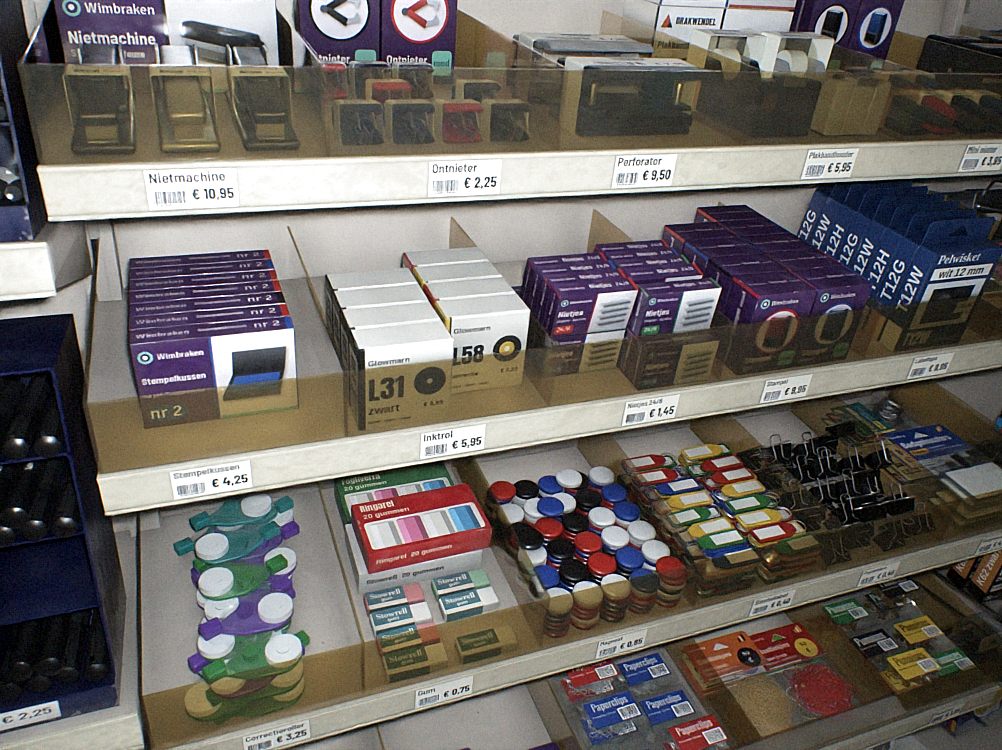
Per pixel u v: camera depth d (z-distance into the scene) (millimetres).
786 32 777
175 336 587
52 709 615
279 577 778
